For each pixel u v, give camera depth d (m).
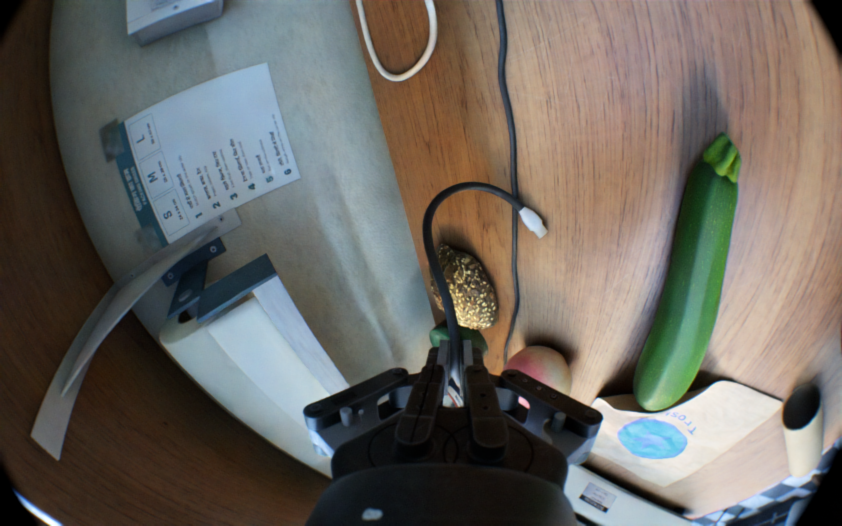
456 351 0.164
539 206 0.201
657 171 0.113
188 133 0.195
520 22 0.128
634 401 0.148
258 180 0.263
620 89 0.107
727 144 0.057
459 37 0.169
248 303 0.176
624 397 0.163
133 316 0.184
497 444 0.067
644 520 0.147
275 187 0.278
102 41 0.077
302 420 0.231
